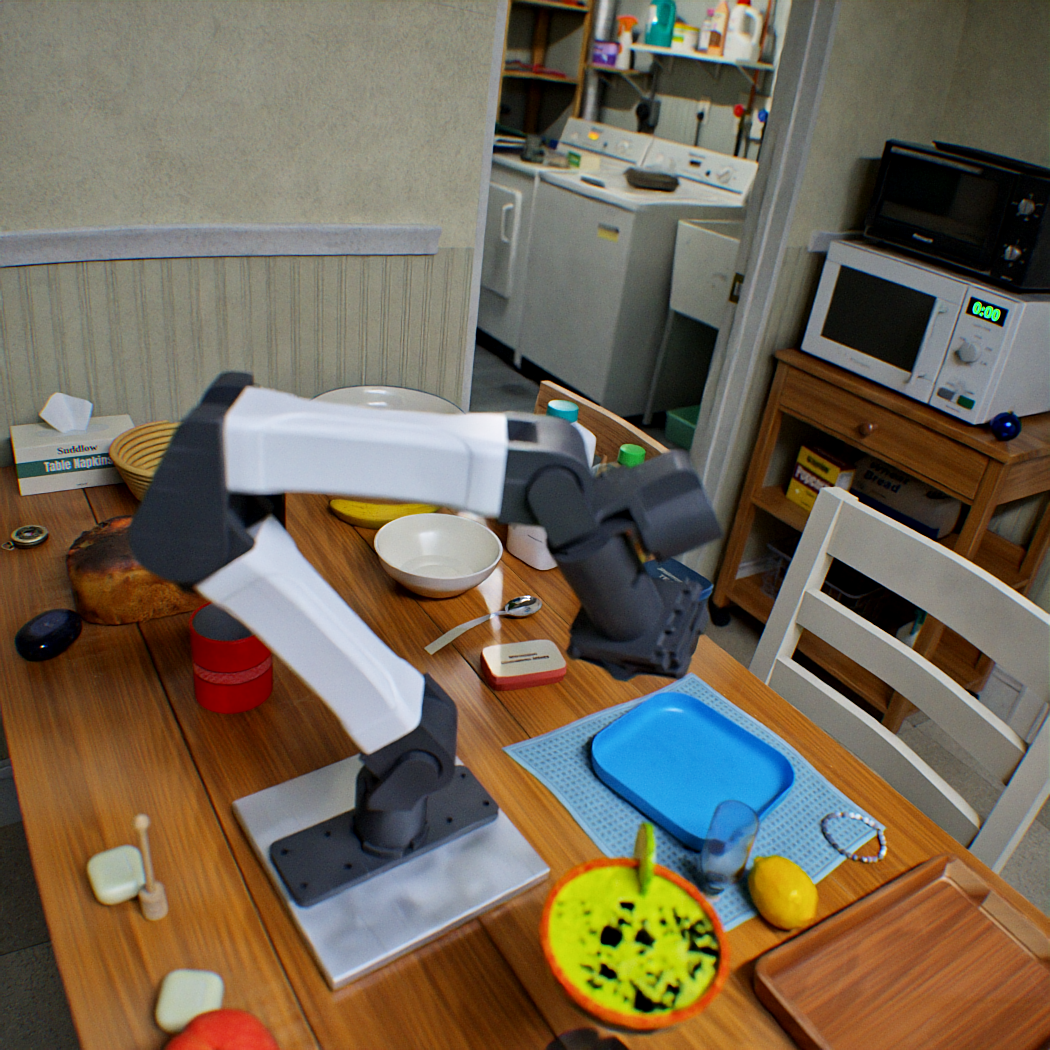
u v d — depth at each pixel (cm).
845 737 113.8
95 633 100.0
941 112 211.5
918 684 104.4
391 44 135.2
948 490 184.7
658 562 63.3
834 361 204.7
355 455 57.6
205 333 141.4
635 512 60.4
